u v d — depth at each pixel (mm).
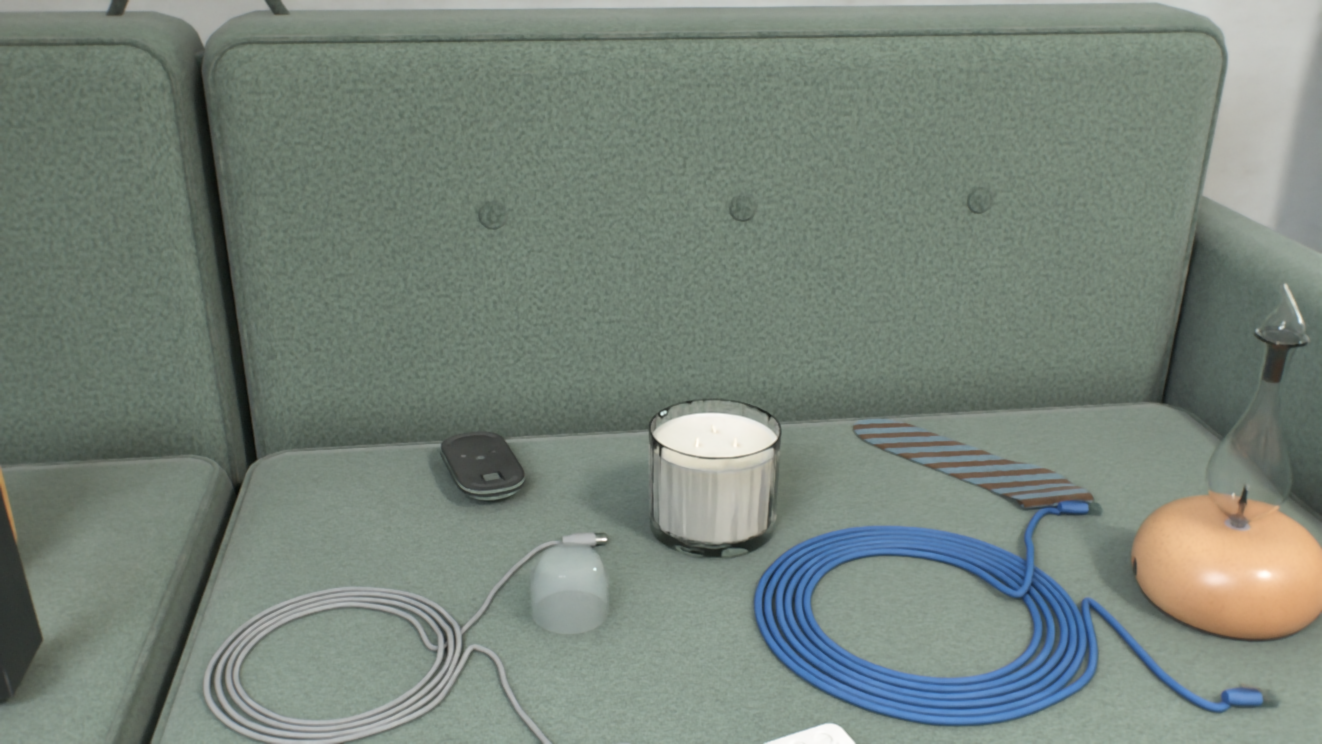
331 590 880
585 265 1089
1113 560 934
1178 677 805
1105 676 805
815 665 808
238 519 991
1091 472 1063
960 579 908
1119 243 1156
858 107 1066
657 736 747
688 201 1079
